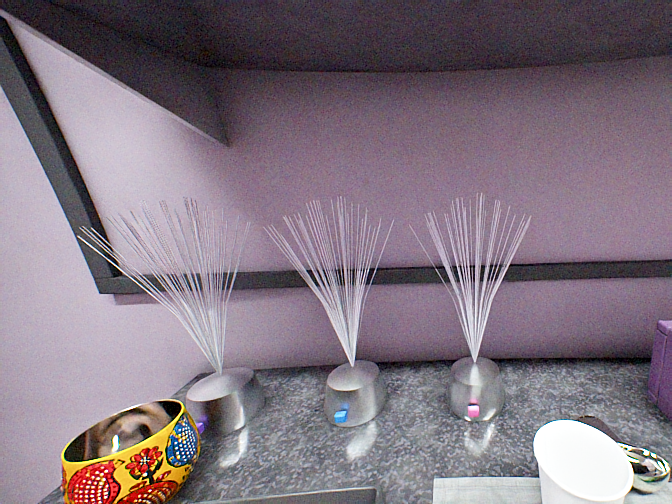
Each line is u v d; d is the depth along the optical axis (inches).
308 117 18.46
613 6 11.49
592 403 18.98
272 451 16.68
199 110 17.07
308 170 19.28
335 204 19.86
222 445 17.28
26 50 17.79
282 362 23.08
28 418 23.85
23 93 17.81
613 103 18.43
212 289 17.09
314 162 19.15
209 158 19.10
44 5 11.69
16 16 11.02
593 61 17.57
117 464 13.04
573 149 19.07
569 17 11.99
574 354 23.15
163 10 11.59
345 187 19.57
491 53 15.16
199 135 18.76
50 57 17.85
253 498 12.86
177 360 22.87
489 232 20.46
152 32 13.55
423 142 18.85
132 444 15.67
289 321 22.16
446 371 21.86
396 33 12.62
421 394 19.84
